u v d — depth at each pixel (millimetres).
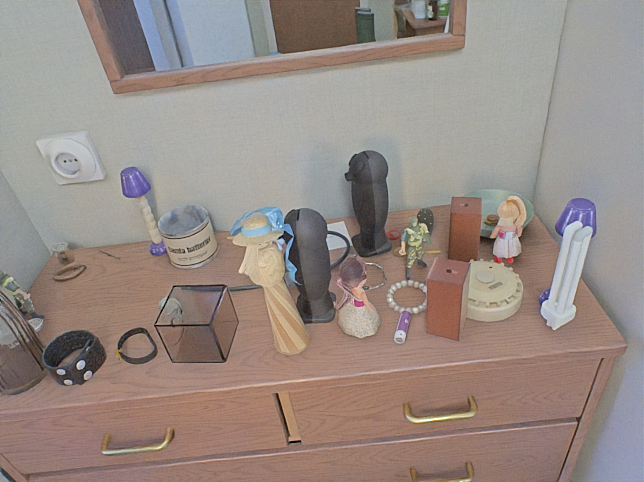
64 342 691
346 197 899
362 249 805
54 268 881
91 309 779
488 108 804
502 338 637
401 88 778
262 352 666
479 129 827
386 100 789
